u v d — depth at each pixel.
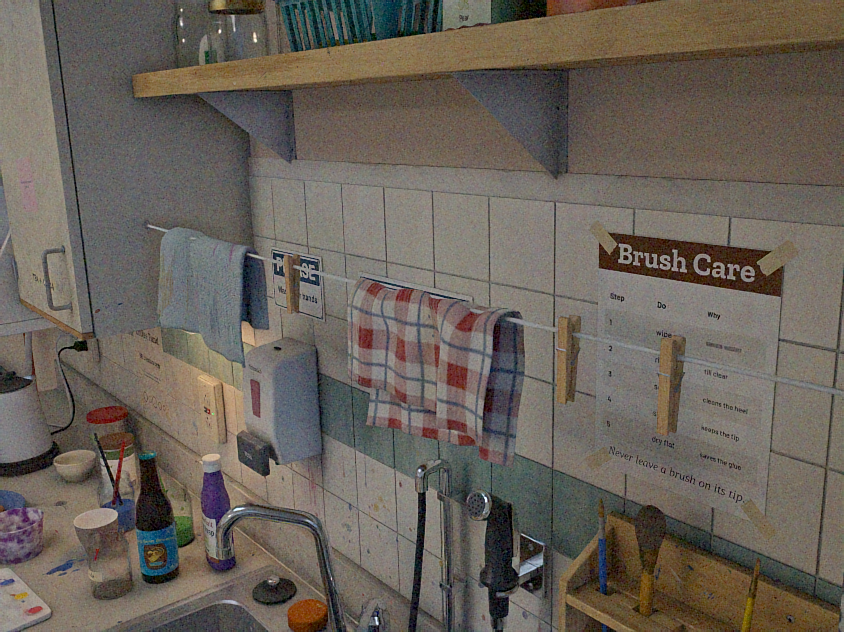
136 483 2.003
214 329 1.216
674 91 0.816
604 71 0.876
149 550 1.574
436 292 1.143
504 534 1.016
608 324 0.919
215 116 1.455
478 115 1.034
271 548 1.678
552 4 0.707
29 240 1.534
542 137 0.919
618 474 0.946
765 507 0.807
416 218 1.153
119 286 1.399
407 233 1.175
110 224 1.373
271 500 1.674
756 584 0.779
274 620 1.464
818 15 0.499
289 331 1.494
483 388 0.762
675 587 0.892
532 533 1.078
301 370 1.411
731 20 0.542
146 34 1.358
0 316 1.654
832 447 0.745
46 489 2.019
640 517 0.837
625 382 0.914
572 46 0.646
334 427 1.428
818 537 0.770
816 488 0.763
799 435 0.768
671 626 0.848
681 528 0.890
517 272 1.018
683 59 0.769
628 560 0.938
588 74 0.893
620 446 0.936
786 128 0.735
